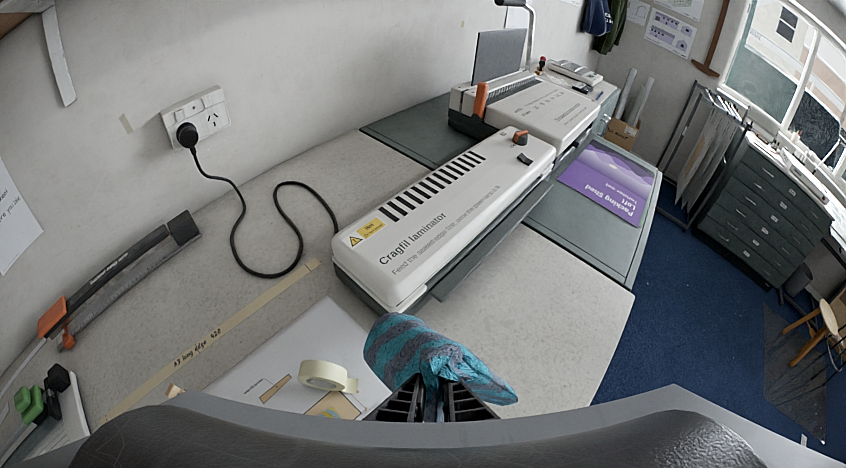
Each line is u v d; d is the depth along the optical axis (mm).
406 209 427
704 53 1648
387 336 168
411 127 778
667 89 2055
